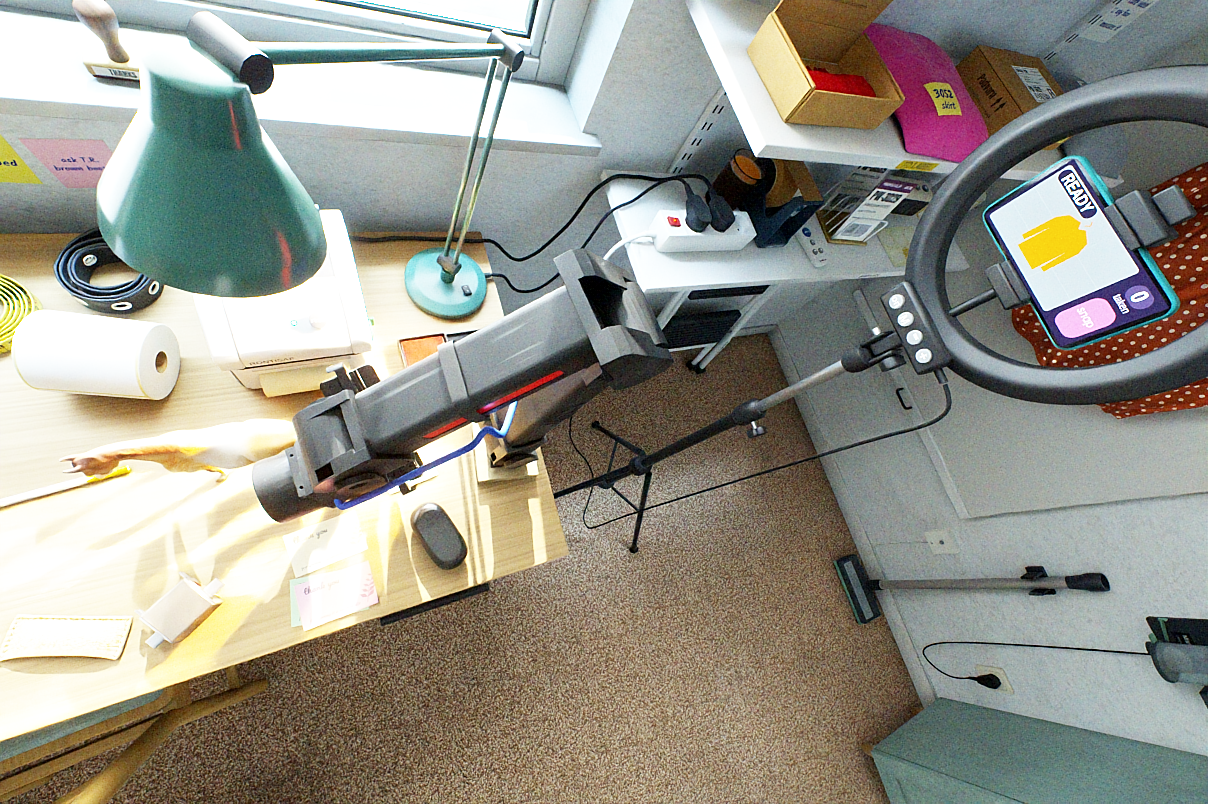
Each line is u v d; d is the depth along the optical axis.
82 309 0.578
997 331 1.313
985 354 0.449
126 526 0.527
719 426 0.818
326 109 0.586
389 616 0.667
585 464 1.561
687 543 1.602
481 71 0.702
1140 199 0.346
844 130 0.578
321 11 0.580
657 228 0.775
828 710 1.588
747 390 1.931
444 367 0.330
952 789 1.271
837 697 1.617
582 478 1.541
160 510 0.542
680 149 0.839
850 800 1.511
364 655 1.174
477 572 0.643
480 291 0.765
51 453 0.524
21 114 0.478
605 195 0.902
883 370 0.541
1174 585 1.118
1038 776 1.196
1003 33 0.800
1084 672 1.299
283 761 1.056
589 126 0.734
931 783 1.323
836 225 0.968
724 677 1.494
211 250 0.272
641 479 1.619
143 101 0.236
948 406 0.481
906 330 0.495
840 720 1.592
